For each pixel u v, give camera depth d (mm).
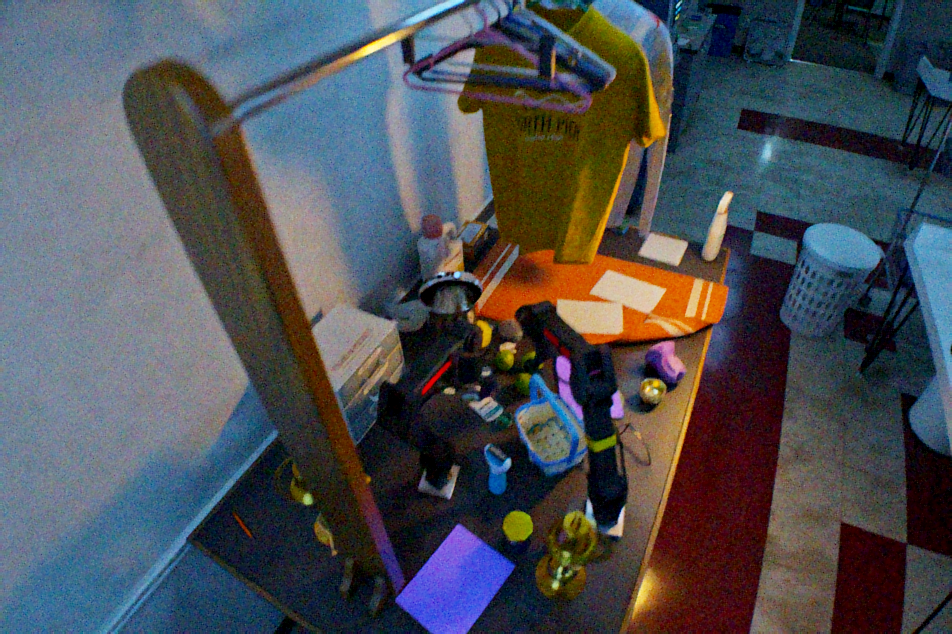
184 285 1094
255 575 1185
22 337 813
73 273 869
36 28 694
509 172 1484
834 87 5668
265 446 1462
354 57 610
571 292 1859
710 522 2091
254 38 1063
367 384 1492
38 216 788
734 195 3964
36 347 840
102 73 812
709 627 1787
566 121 1292
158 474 1160
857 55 6629
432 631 1066
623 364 1596
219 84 1025
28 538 895
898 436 2280
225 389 1286
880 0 8114
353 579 1123
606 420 1098
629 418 1447
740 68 6206
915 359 2614
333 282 1555
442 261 1827
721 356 2762
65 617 1001
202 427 1249
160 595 1252
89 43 776
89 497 1006
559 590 1115
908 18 5318
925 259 1976
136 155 914
